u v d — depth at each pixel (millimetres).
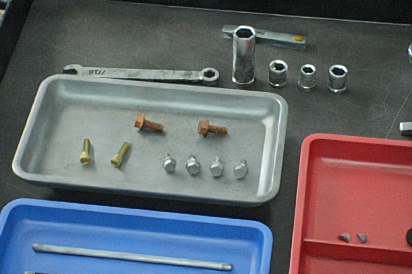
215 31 1165
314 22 1175
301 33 1162
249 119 1044
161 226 953
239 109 1047
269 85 1103
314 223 969
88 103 1059
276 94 1040
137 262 938
